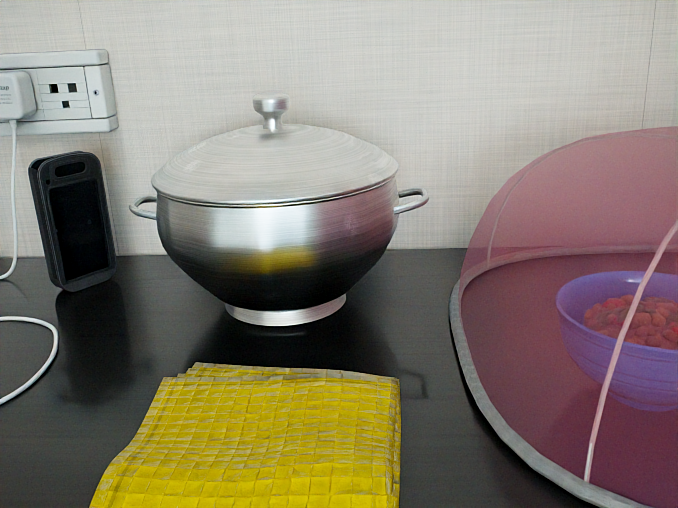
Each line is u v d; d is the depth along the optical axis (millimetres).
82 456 375
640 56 609
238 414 383
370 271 623
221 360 473
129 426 401
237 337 506
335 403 387
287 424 370
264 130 511
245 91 638
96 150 666
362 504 304
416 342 487
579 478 326
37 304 583
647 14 596
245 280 470
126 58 633
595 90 621
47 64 612
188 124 652
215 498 310
